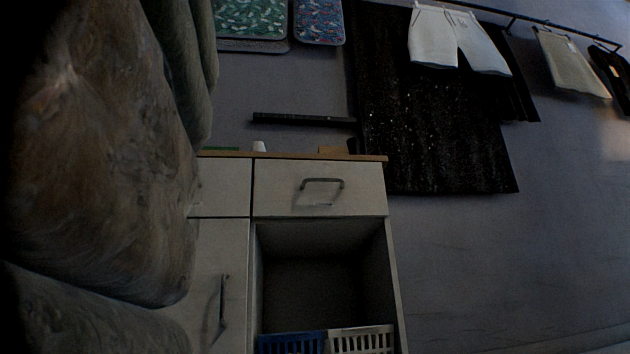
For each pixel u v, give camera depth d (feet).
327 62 4.715
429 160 4.201
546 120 5.245
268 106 4.165
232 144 3.827
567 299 3.904
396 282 2.390
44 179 0.356
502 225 4.154
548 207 4.454
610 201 4.807
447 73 4.898
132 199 0.566
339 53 4.848
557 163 4.869
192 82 0.969
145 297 0.760
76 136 0.402
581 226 4.450
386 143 4.133
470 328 3.498
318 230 2.627
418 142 4.237
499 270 3.871
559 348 3.581
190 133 1.124
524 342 3.554
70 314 0.392
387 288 2.505
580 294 3.976
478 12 6.239
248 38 4.504
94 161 0.445
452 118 4.569
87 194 0.439
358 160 2.715
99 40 0.451
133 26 0.521
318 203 2.466
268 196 2.406
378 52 4.756
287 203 2.414
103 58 0.475
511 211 4.280
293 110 4.220
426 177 4.042
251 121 4.016
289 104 4.248
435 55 4.777
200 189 2.317
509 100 4.928
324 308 3.231
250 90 4.215
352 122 4.194
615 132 5.614
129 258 0.595
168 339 0.703
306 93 4.385
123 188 0.528
